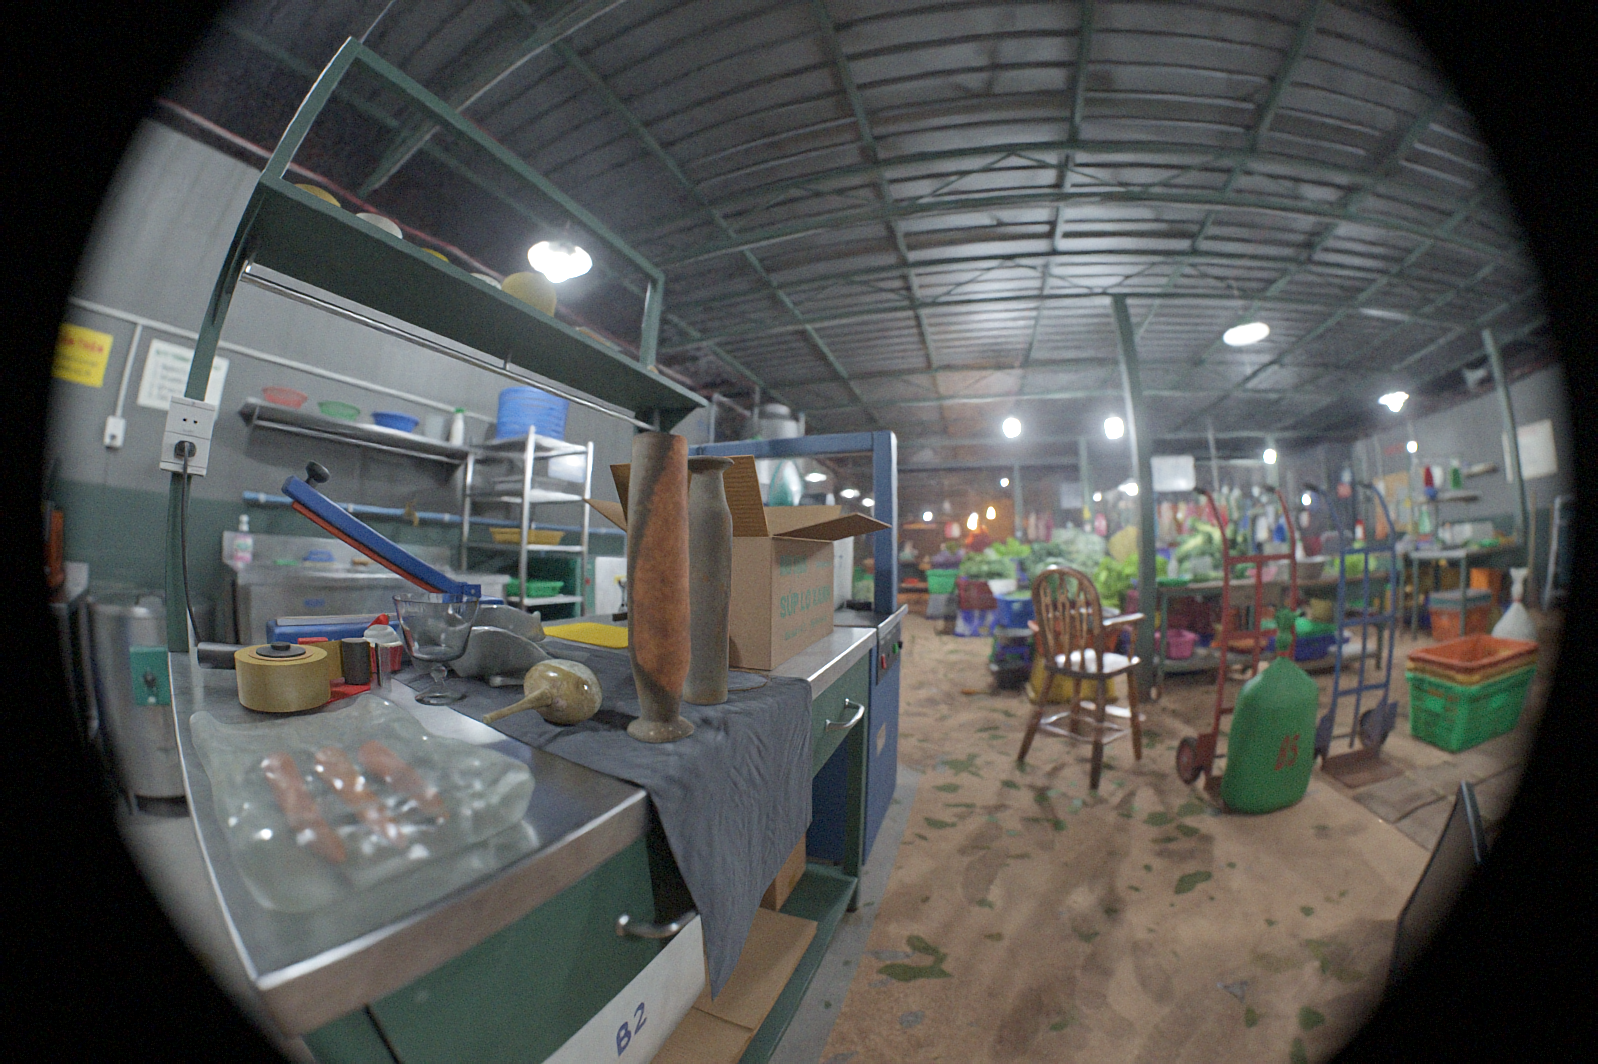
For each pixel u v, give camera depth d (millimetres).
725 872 351
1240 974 485
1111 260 3070
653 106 1918
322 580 1198
